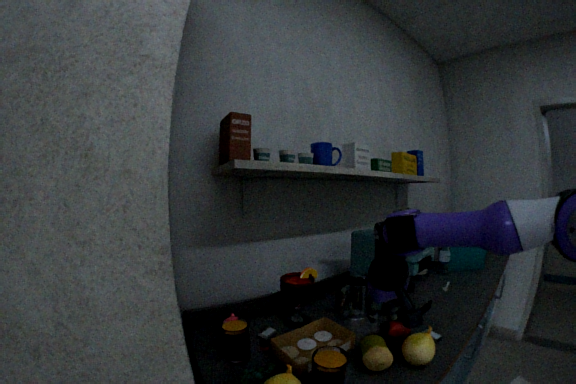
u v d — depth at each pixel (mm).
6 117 109
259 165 545
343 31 1045
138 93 194
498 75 1322
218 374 435
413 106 1434
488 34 1143
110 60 172
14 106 113
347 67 1052
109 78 174
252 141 788
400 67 1360
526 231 132
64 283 153
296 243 899
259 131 801
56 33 127
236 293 764
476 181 1645
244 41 751
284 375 359
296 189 893
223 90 721
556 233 108
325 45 971
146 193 205
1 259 109
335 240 1015
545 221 118
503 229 150
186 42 635
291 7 860
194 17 638
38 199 140
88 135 169
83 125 165
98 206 178
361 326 648
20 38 99
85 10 140
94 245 175
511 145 1335
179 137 652
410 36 1485
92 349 161
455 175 1823
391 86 1277
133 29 179
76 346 151
